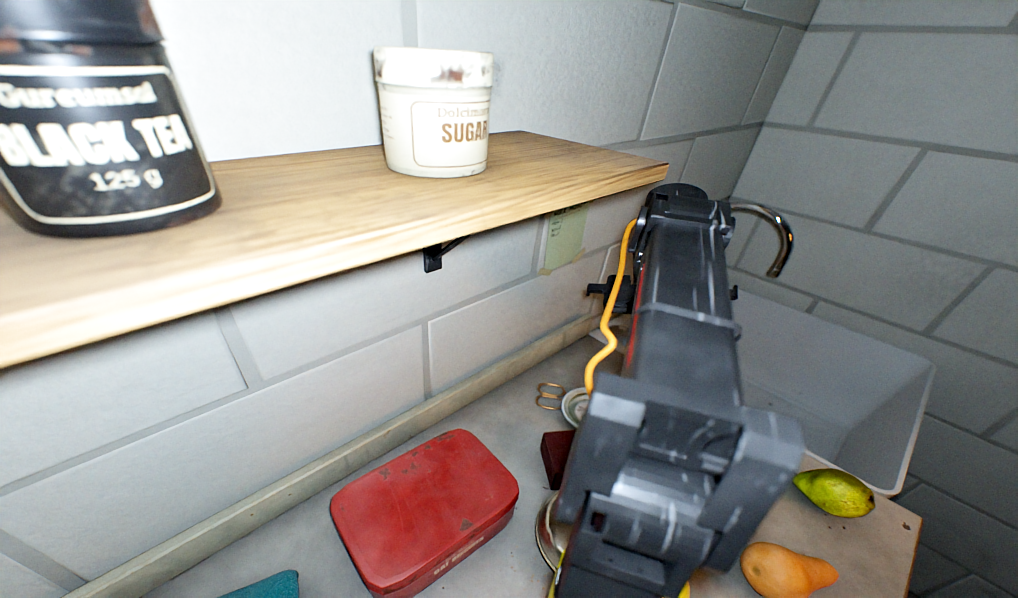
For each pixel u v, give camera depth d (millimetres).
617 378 193
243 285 181
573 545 226
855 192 981
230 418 450
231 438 465
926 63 823
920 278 958
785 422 175
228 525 486
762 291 1223
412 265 512
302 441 544
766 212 848
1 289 150
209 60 286
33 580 398
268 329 426
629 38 558
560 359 845
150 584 454
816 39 924
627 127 665
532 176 322
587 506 213
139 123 176
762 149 1081
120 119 170
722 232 312
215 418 438
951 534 1119
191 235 198
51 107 156
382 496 494
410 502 490
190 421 420
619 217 805
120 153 175
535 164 357
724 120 895
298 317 442
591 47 520
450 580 485
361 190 270
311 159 332
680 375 200
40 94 153
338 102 356
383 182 288
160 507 450
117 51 163
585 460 198
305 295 434
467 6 387
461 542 461
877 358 1042
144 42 173
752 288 1240
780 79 982
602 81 567
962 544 1109
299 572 484
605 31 522
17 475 341
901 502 1177
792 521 570
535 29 451
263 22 295
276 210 232
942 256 917
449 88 268
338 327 485
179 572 473
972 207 856
